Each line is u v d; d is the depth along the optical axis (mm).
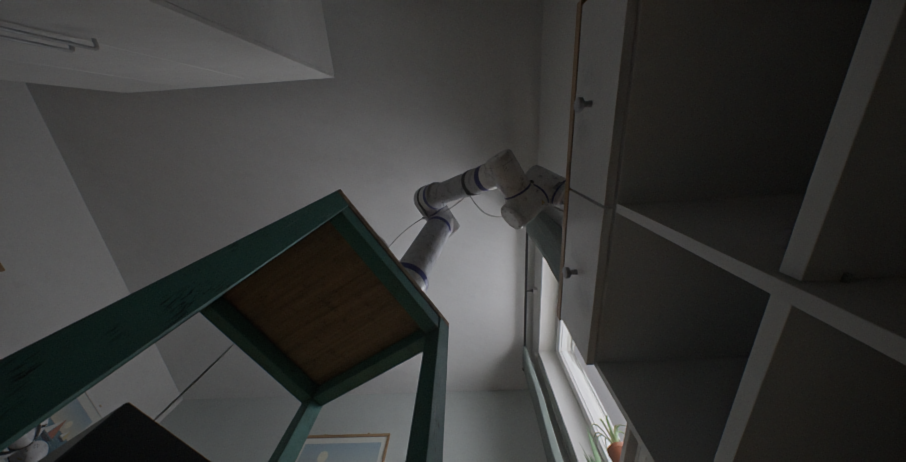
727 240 333
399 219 2489
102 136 2306
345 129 2253
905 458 310
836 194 218
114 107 2231
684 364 608
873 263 236
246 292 605
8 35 876
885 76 192
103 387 2552
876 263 236
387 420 2856
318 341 644
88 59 1149
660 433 479
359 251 529
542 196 887
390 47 2062
